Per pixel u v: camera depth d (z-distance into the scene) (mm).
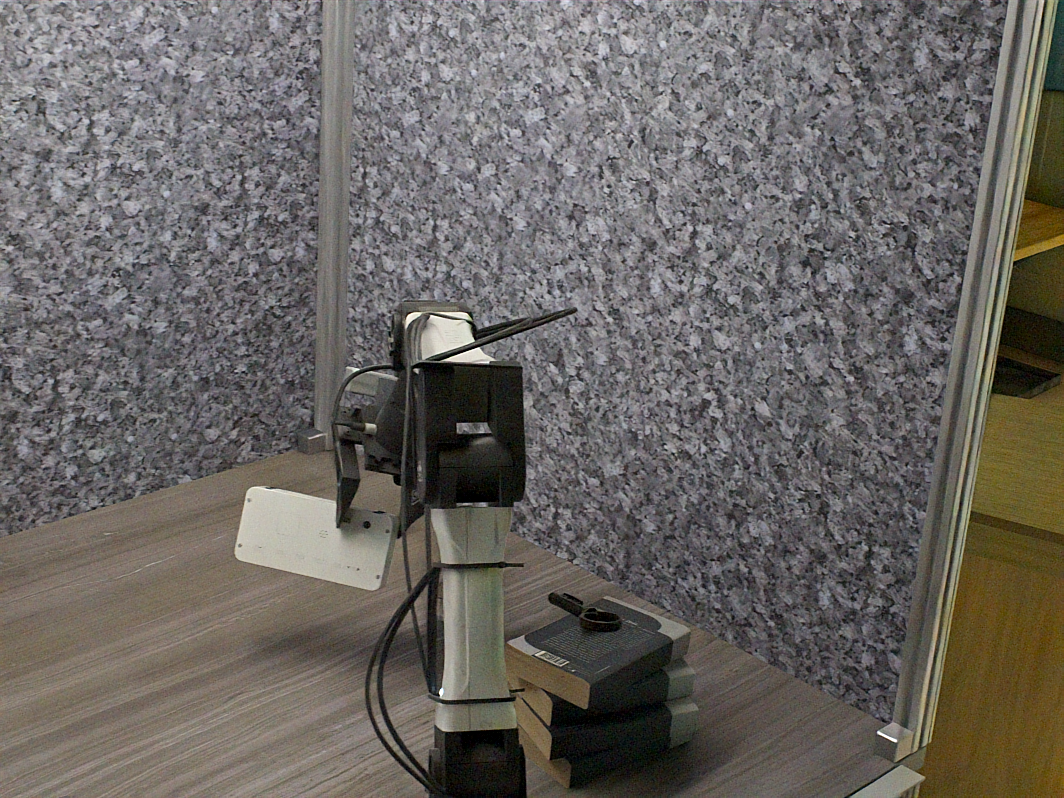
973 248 1695
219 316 2342
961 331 1724
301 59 2307
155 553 2194
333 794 1749
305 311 2445
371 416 1911
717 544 2057
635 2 1966
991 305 1704
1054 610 2694
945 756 2856
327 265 2418
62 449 2231
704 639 2084
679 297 2015
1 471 2178
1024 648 2736
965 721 2820
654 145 1992
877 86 1766
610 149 2041
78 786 1734
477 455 1570
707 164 1943
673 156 1976
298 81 2315
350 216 2407
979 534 2705
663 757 1847
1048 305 5356
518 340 2223
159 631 2019
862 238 1819
